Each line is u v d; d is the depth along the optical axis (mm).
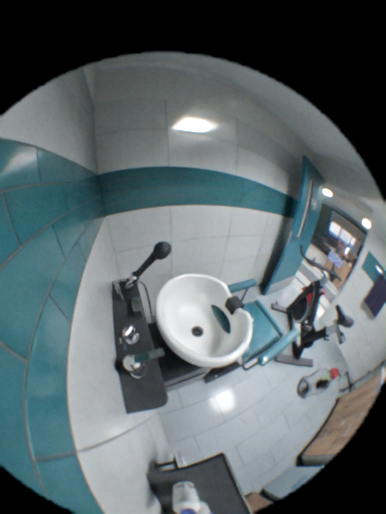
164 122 426
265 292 1745
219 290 677
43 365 98
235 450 510
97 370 237
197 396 981
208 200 913
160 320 513
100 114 276
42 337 114
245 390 942
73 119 114
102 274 507
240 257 1437
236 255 1398
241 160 679
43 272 142
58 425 68
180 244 1132
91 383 190
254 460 350
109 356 344
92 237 431
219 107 306
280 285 1780
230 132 489
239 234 1212
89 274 351
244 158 664
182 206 909
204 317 744
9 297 74
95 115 270
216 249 1270
